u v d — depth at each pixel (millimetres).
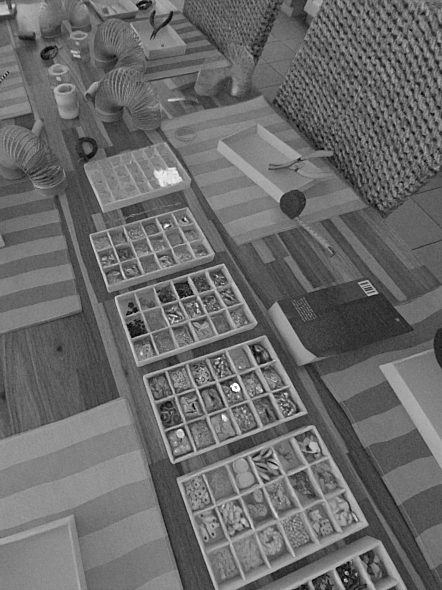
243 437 375
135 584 330
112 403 416
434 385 412
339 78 591
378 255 517
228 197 583
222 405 410
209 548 330
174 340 437
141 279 491
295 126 717
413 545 337
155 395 409
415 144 493
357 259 514
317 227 547
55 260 526
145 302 479
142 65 763
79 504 366
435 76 446
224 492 365
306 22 2521
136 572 335
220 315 468
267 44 2345
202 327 446
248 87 720
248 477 366
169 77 786
